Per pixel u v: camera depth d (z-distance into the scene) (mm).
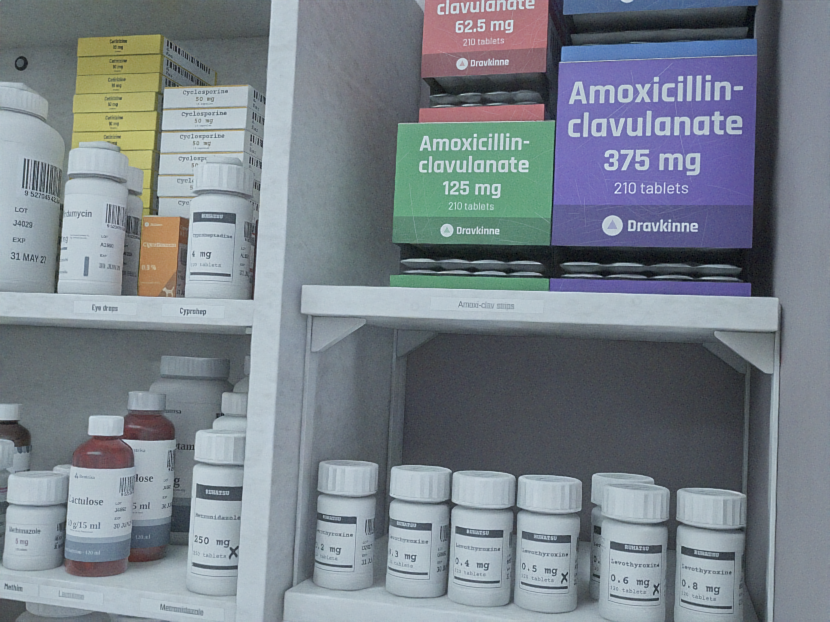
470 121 636
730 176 585
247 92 759
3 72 1008
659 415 812
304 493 626
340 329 624
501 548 585
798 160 498
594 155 608
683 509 562
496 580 582
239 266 629
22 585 630
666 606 605
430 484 598
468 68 639
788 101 552
